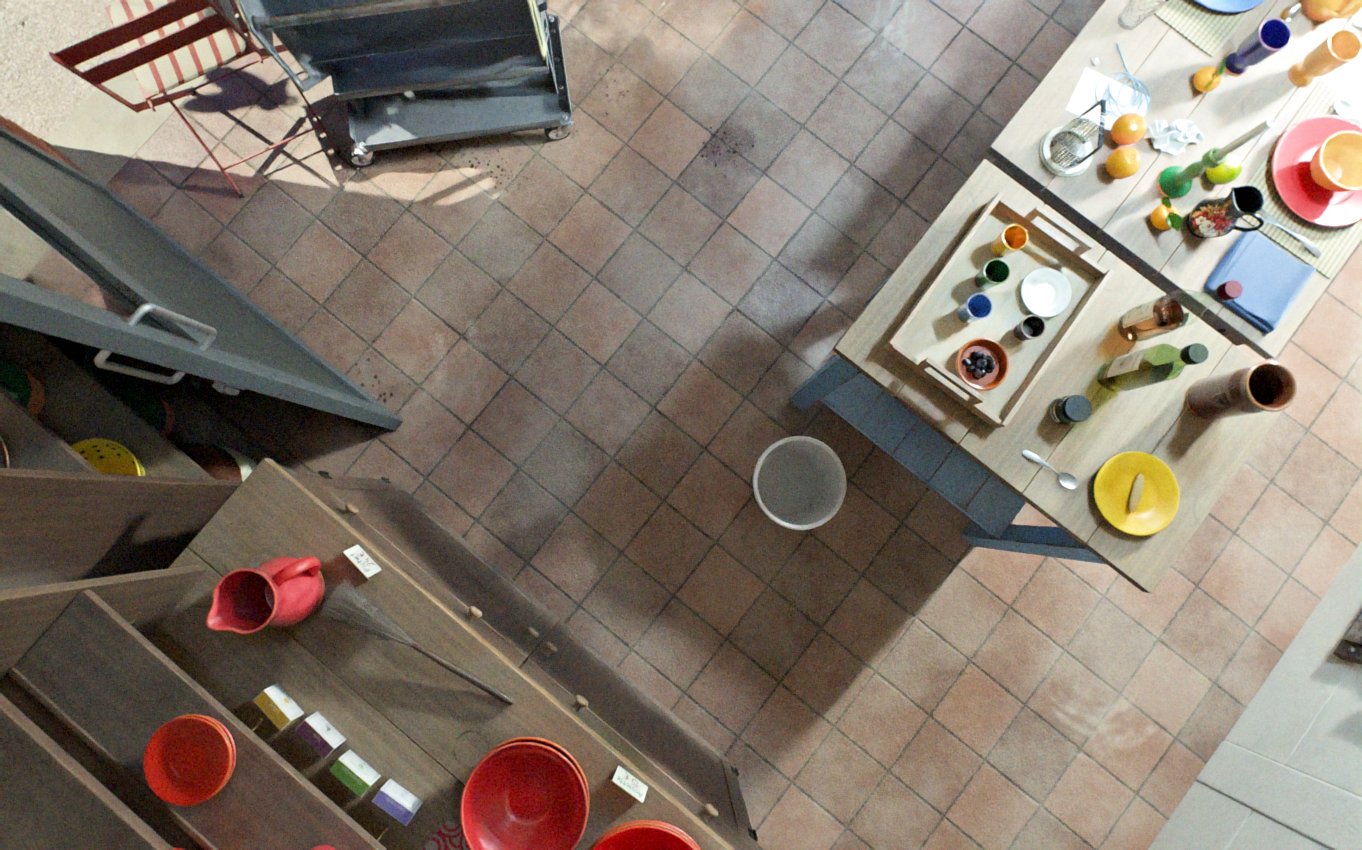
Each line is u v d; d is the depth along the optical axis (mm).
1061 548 1906
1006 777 2444
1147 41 1927
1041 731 2460
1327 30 1932
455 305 2608
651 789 1597
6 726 962
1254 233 1849
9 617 1171
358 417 2219
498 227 2639
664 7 2732
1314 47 1927
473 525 2525
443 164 2664
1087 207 1878
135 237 2177
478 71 2322
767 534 2527
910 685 2475
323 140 2671
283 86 2693
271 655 1624
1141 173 1888
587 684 2001
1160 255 1865
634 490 2541
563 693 1766
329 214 2642
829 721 2461
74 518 1528
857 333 1687
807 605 2501
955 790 2439
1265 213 1871
